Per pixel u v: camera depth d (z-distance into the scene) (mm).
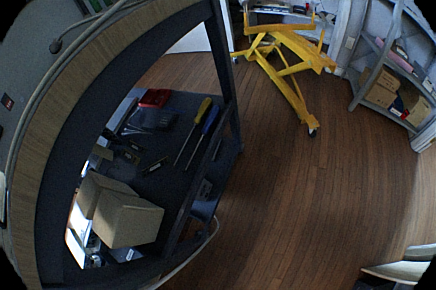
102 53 67
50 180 58
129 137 463
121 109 551
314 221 597
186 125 432
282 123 885
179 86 1243
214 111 402
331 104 877
